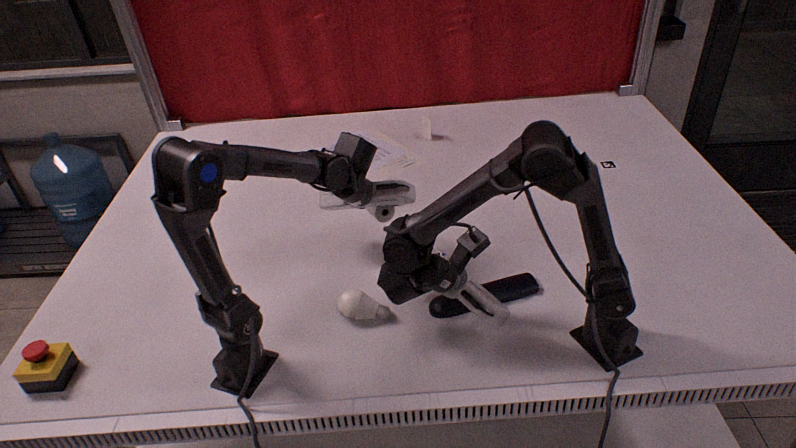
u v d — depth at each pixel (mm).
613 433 1415
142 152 2518
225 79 1738
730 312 1015
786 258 1121
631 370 928
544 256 1174
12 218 2654
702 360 934
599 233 820
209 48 1676
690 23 2144
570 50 1719
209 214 763
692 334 980
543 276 1125
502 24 1667
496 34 1687
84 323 1103
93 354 1035
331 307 1094
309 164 916
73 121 2429
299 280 1164
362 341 1018
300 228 1312
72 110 2397
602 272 867
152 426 905
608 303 876
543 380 923
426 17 1647
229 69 1721
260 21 1639
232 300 864
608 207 1299
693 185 1348
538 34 1692
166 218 749
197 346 1034
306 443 1449
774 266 1104
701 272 1104
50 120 2427
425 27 1663
